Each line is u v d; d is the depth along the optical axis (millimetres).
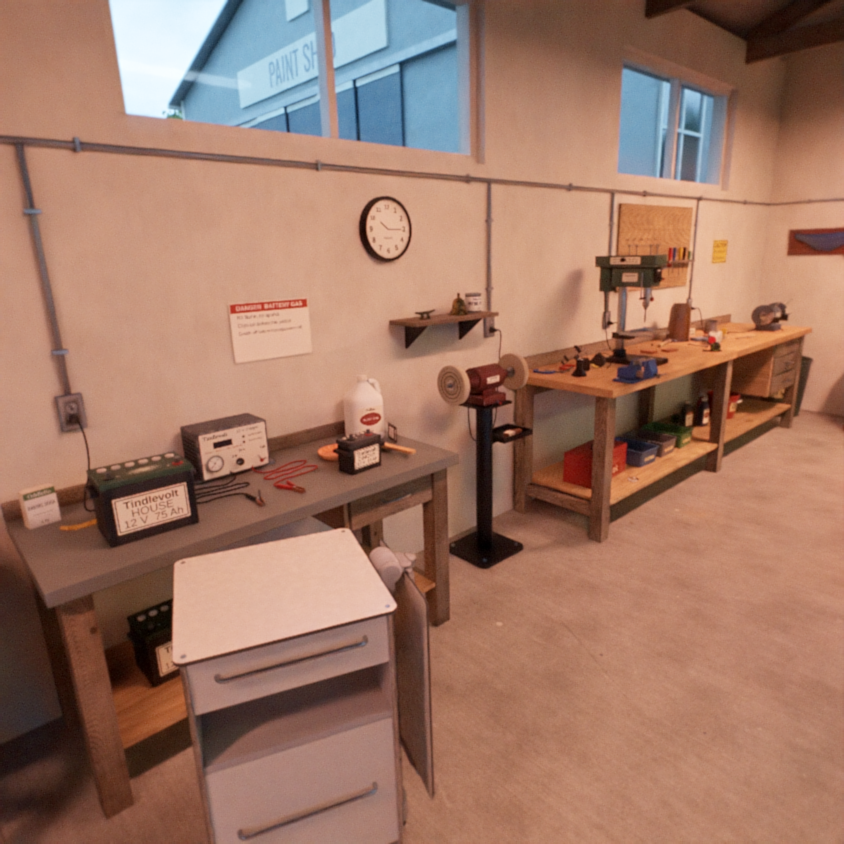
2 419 1908
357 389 2634
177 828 1749
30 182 1832
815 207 5526
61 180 1899
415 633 1455
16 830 1757
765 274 5947
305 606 1294
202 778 1214
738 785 1835
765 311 4868
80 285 1987
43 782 1917
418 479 2420
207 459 2199
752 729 2045
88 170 1943
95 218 1981
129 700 1955
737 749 1966
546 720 2110
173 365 2239
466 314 3023
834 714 2100
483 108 3072
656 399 4935
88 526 1894
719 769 1893
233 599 1329
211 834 1254
